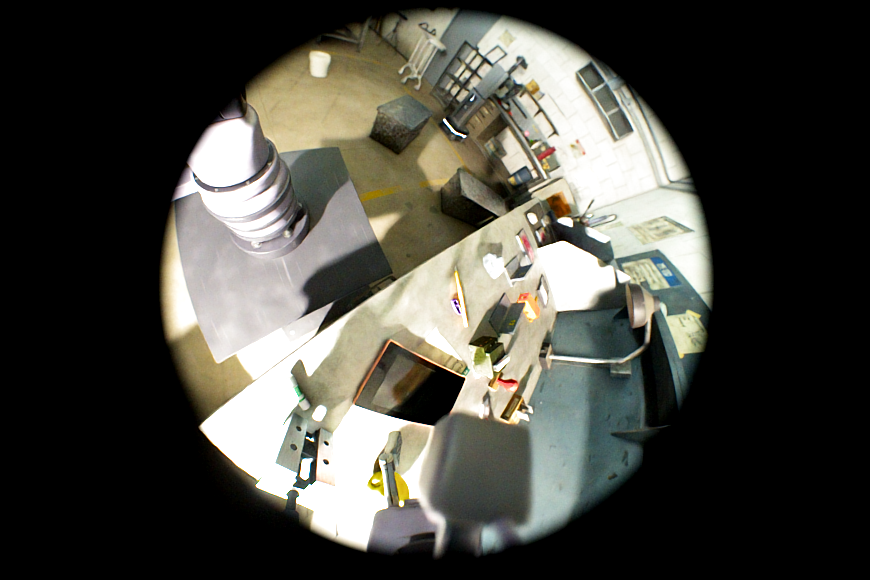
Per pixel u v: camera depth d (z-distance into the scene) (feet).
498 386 1.269
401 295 0.903
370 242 1.459
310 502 0.206
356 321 0.736
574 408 1.155
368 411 0.665
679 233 1.514
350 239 1.348
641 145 3.110
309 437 0.448
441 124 6.293
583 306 2.178
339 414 0.583
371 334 0.767
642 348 0.856
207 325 0.560
